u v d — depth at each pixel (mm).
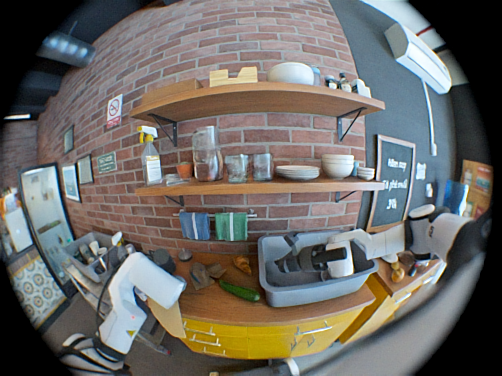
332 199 684
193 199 740
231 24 471
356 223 719
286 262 438
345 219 707
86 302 742
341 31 405
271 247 711
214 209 747
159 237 832
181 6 405
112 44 473
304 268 389
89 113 642
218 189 454
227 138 653
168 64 557
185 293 505
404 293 378
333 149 624
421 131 489
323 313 370
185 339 553
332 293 408
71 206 909
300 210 712
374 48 393
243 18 454
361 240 290
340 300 403
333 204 692
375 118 545
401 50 269
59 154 764
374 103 331
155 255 234
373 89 497
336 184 421
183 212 707
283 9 404
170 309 375
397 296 381
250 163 675
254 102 478
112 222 857
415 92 412
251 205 728
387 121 534
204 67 563
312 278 557
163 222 795
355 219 703
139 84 591
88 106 626
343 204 687
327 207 698
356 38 399
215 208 745
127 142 687
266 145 651
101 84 580
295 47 495
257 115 617
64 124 674
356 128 579
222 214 683
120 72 563
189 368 517
